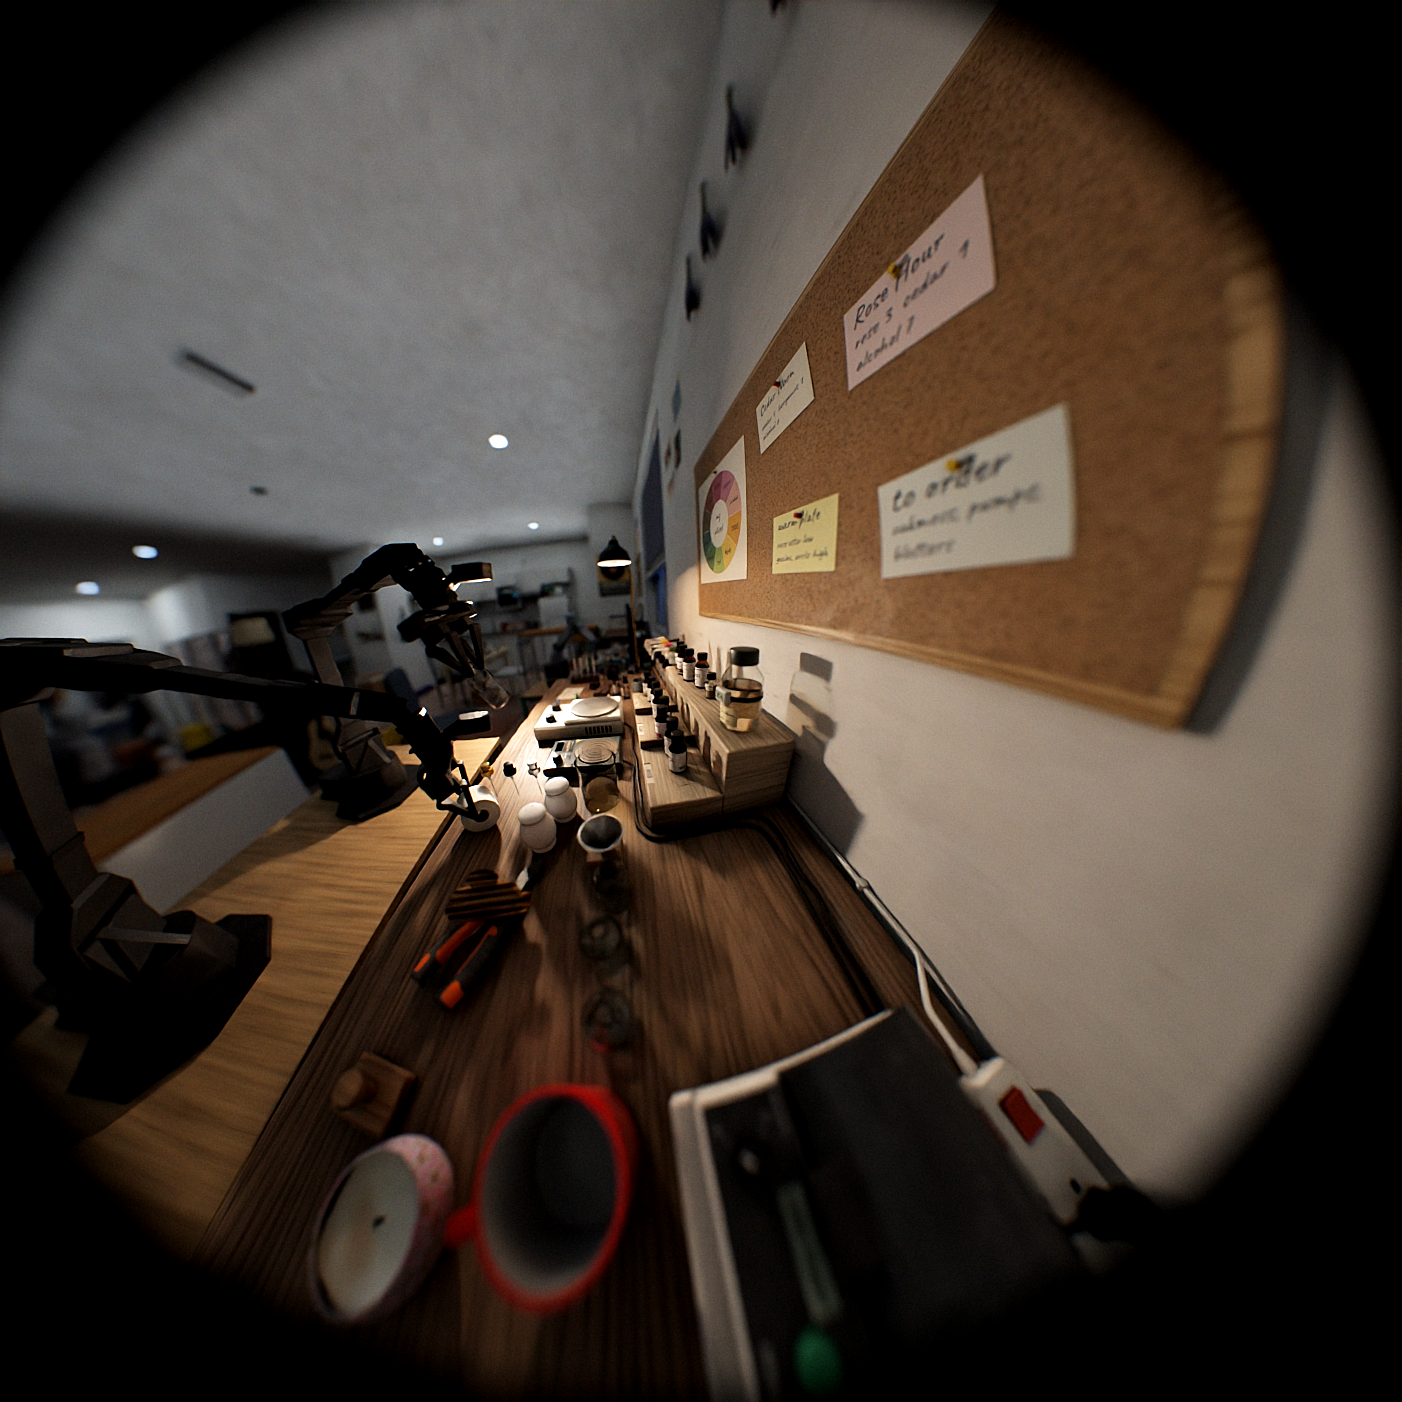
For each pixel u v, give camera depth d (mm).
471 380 901
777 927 210
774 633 429
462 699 3507
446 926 203
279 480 967
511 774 407
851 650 265
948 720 157
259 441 633
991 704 124
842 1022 117
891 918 180
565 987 165
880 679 228
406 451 1287
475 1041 111
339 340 439
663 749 509
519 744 629
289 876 205
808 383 213
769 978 164
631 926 227
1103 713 60
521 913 218
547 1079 96
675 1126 62
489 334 676
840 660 284
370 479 1432
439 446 1359
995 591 109
